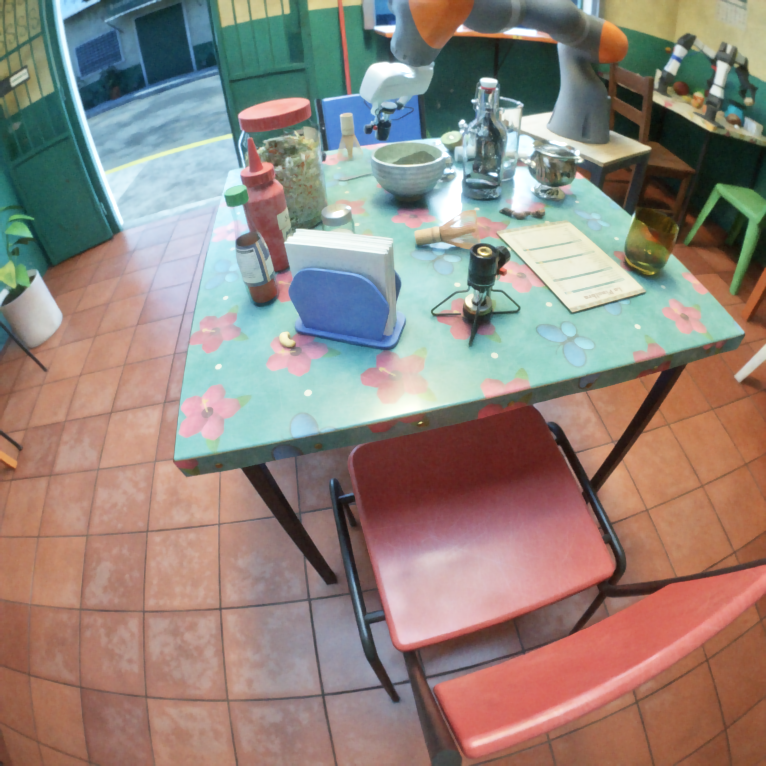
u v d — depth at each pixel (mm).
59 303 1897
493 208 716
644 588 458
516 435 739
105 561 1012
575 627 793
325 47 1873
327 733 750
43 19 1100
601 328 507
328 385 463
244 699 796
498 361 476
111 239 2315
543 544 605
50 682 721
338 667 862
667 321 514
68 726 639
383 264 422
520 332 506
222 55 1707
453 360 480
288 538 1088
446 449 727
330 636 914
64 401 1427
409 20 620
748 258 1593
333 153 931
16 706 613
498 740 189
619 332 502
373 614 579
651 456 1193
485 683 306
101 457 1255
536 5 730
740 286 1779
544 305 538
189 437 422
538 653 349
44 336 1673
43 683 710
